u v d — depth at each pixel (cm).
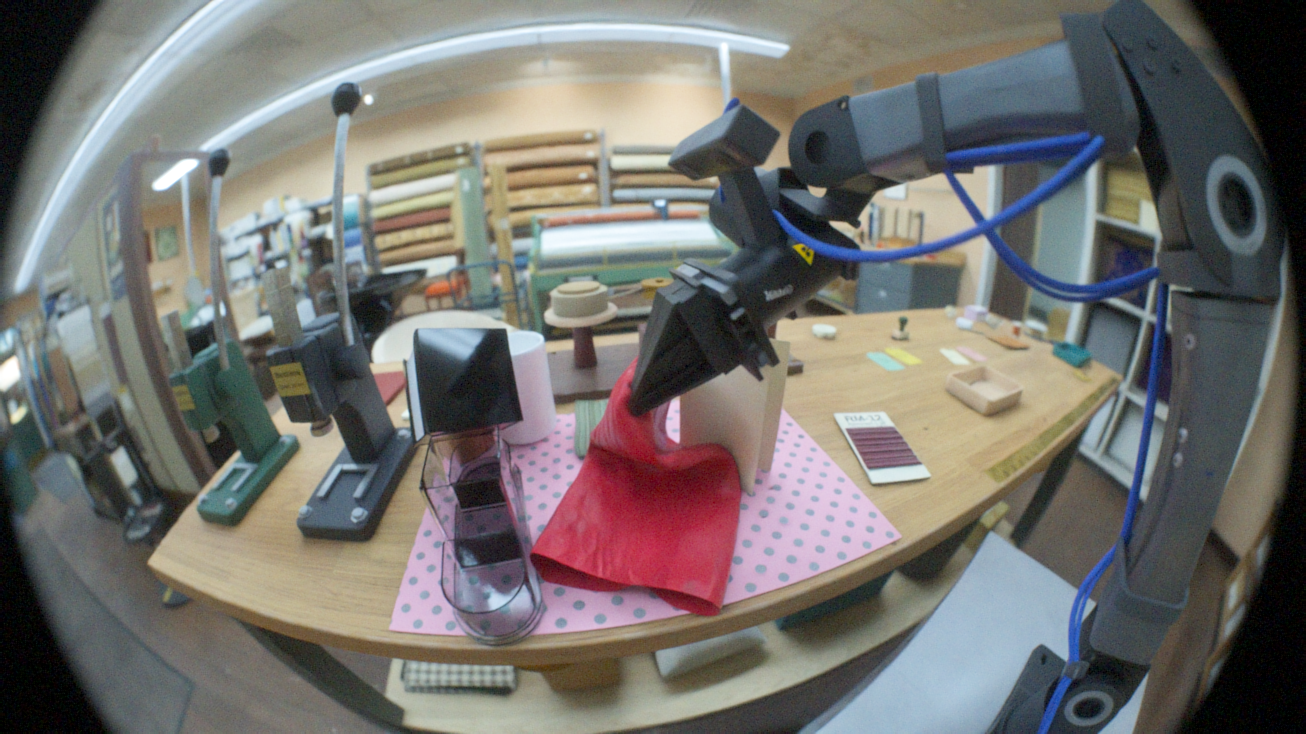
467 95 365.9
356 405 36.3
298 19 103.1
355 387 35.9
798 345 76.2
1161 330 5.9
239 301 251.7
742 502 36.2
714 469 38.7
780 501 35.8
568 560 26.6
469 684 60.7
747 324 23.8
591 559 27.6
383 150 367.0
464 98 367.6
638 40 288.1
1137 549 5.2
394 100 326.0
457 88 349.5
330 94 239.1
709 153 21.1
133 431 54.3
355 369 32.3
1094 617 7.3
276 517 29.3
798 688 74.4
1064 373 54.0
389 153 371.0
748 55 317.0
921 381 57.8
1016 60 7.4
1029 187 197.8
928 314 97.6
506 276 233.8
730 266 25.9
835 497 35.2
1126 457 87.7
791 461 41.6
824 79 355.5
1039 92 7.1
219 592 16.5
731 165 20.9
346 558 26.9
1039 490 72.0
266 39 99.1
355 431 37.4
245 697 37.1
